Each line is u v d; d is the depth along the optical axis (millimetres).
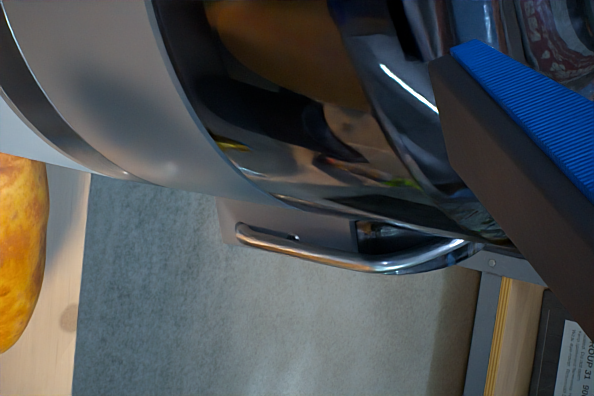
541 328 2079
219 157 127
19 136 148
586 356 2032
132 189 1492
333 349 1871
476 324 2028
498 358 2005
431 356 2095
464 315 2156
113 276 1493
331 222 147
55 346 428
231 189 136
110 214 1472
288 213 151
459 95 88
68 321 430
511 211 85
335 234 148
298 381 1817
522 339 2053
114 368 1521
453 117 91
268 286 1725
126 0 116
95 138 137
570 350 2050
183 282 1590
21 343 415
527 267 1966
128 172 145
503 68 88
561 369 2061
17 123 144
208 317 1639
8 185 328
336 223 147
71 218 423
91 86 127
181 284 1588
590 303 76
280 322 1760
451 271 2095
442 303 2091
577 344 2041
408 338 2028
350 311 1887
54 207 417
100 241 1467
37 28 126
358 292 1895
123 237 1495
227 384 1694
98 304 1482
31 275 344
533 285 2048
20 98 137
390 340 1988
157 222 1535
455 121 91
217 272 1638
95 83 127
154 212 1528
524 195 81
